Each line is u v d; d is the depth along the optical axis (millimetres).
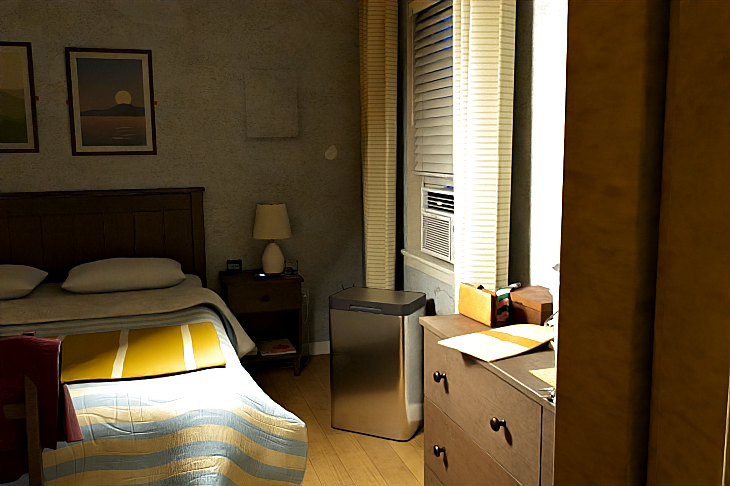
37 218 3761
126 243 3919
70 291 3416
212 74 3989
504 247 2360
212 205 4087
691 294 205
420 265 3385
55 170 3804
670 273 213
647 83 219
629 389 234
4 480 1794
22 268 3525
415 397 3144
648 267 230
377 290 3307
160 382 2071
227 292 3793
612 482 243
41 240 3782
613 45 227
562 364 258
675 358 212
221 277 3976
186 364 2176
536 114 2304
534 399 1467
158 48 3882
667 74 219
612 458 242
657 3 217
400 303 3029
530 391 1482
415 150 3511
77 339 2492
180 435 1983
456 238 2572
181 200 3972
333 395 3218
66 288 3383
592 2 233
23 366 1740
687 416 209
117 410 1962
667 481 219
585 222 244
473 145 2357
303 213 4261
